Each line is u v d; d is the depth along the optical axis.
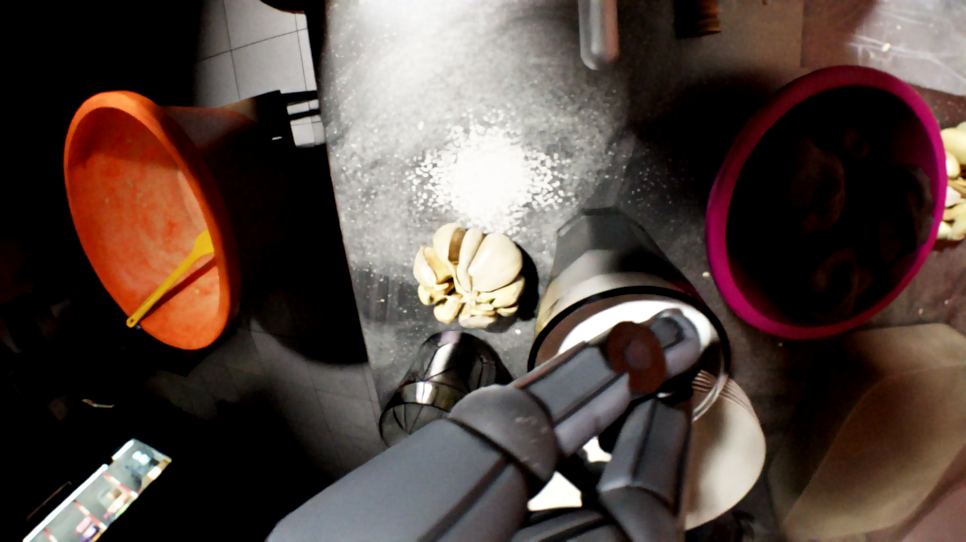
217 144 0.711
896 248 0.134
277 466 2.379
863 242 0.150
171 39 1.402
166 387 2.533
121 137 0.812
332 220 1.292
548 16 0.232
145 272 0.932
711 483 0.273
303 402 1.954
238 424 2.326
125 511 1.861
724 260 0.186
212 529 2.175
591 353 0.064
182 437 2.516
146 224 0.974
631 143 0.244
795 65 0.188
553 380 0.060
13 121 2.142
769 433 0.278
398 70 0.278
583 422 0.053
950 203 0.140
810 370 0.247
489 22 0.246
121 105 0.597
